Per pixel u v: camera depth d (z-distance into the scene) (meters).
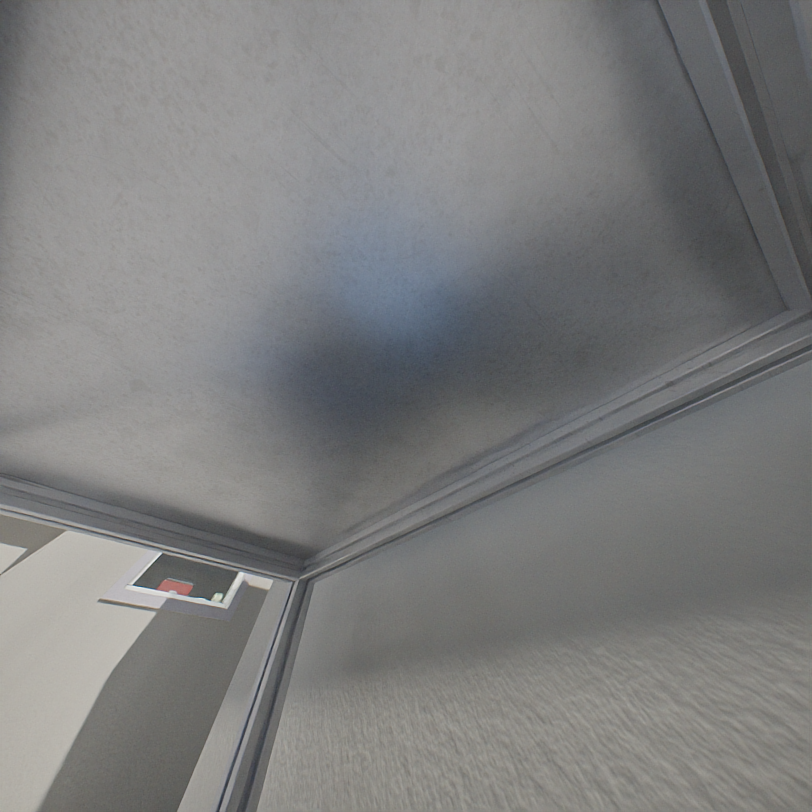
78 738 1.117
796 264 0.225
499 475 0.368
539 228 0.221
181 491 0.434
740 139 0.182
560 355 0.292
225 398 0.323
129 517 0.454
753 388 0.361
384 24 0.159
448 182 0.203
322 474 0.411
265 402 0.327
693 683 0.229
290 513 0.476
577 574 0.342
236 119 0.182
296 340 0.279
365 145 0.190
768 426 0.321
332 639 0.544
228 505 0.459
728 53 0.156
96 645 1.337
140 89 0.174
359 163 0.196
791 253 0.220
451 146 0.191
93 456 0.382
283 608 0.502
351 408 0.334
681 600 0.267
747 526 0.274
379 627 0.488
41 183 0.201
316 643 0.567
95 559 1.587
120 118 0.181
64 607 1.373
